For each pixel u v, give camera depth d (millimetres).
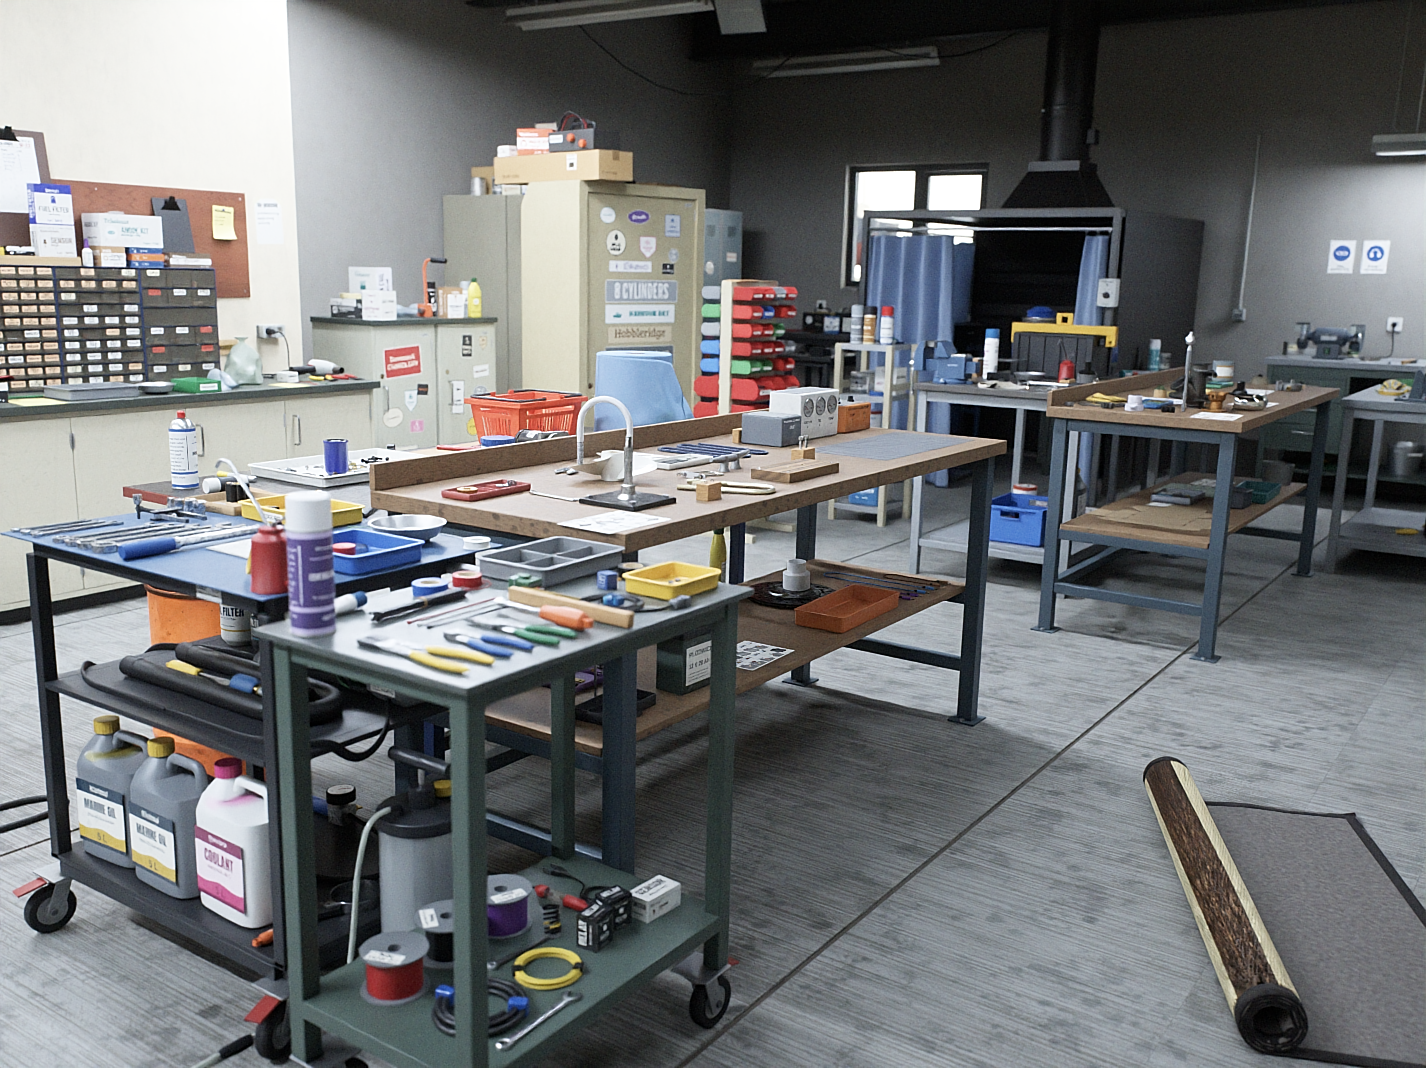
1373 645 5108
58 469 4984
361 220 8128
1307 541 6252
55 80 5362
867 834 3283
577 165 7142
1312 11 8592
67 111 5418
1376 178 8531
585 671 3087
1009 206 8433
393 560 2359
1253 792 3618
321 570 1898
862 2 9729
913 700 4316
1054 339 6269
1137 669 4719
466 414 7533
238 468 5634
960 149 10103
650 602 2156
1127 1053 2392
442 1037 1979
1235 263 9097
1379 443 7035
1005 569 6261
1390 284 8579
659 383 4407
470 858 1786
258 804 2457
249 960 2361
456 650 1830
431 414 7309
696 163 10900
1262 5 8137
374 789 3491
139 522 2700
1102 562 5648
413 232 8485
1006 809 3458
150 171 5747
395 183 8309
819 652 3330
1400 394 6398
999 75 9838
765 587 3882
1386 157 8481
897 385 7167
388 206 8287
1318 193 8736
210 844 2445
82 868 2658
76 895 2888
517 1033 1982
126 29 5576
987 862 3145
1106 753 3882
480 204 8435
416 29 8282
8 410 4771
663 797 3480
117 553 2418
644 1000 2521
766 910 2883
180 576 2257
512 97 9050
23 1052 2325
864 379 7239
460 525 2752
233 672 2653
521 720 2770
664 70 10383
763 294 6543
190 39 5819
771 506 2880
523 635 1924
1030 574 6169
